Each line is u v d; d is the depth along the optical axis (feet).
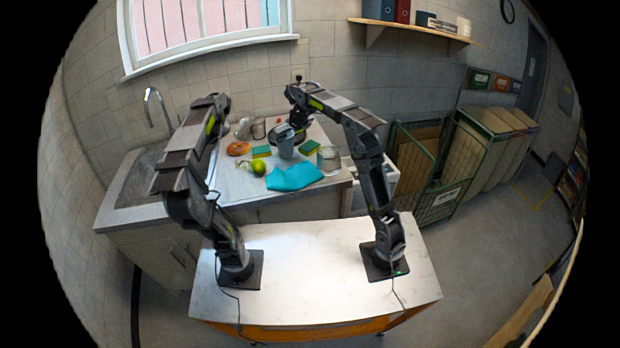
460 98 4.846
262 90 3.551
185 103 3.244
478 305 3.511
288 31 3.247
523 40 3.801
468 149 4.486
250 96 3.558
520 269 3.848
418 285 1.908
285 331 3.087
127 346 2.220
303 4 2.765
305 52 3.308
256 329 3.087
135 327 2.951
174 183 0.958
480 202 5.946
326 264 2.178
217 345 3.250
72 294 1.291
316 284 2.009
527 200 5.739
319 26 3.078
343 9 2.948
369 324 3.133
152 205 2.307
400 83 4.168
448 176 5.815
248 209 2.462
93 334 1.207
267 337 2.985
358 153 1.708
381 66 3.822
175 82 2.950
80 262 2.065
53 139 1.661
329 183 2.582
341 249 2.310
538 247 4.148
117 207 2.225
